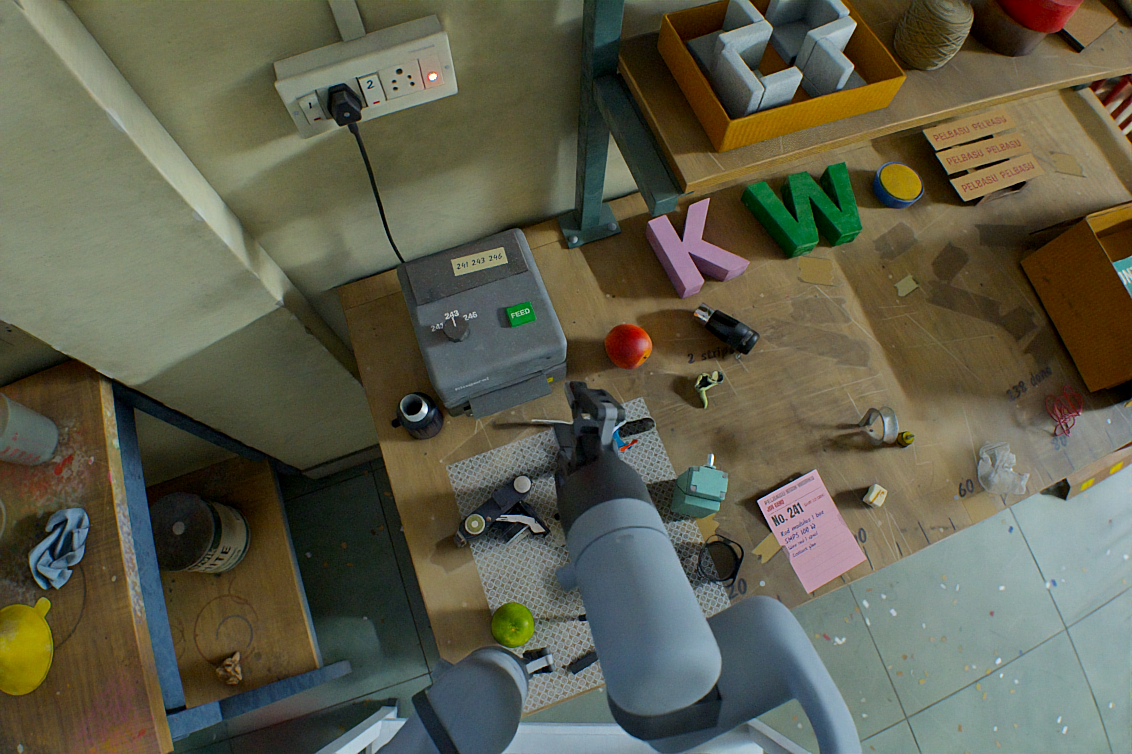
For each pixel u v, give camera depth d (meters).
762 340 0.989
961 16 0.652
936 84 0.711
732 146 0.668
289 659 1.366
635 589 0.392
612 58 0.711
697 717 0.396
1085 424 0.941
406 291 0.848
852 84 0.683
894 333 0.993
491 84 0.761
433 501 0.908
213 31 0.561
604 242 1.048
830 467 0.922
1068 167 1.109
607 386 0.965
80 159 0.541
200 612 1.397
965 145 1.079
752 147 0.676
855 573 0.872
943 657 1.555
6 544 0.824
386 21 0.626
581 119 0.825
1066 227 1.063
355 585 1.627
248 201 0.791
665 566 0.409
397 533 1.671
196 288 0.788
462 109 0.783
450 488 0.914
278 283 0.907
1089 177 1.102
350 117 0.649
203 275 0.770
